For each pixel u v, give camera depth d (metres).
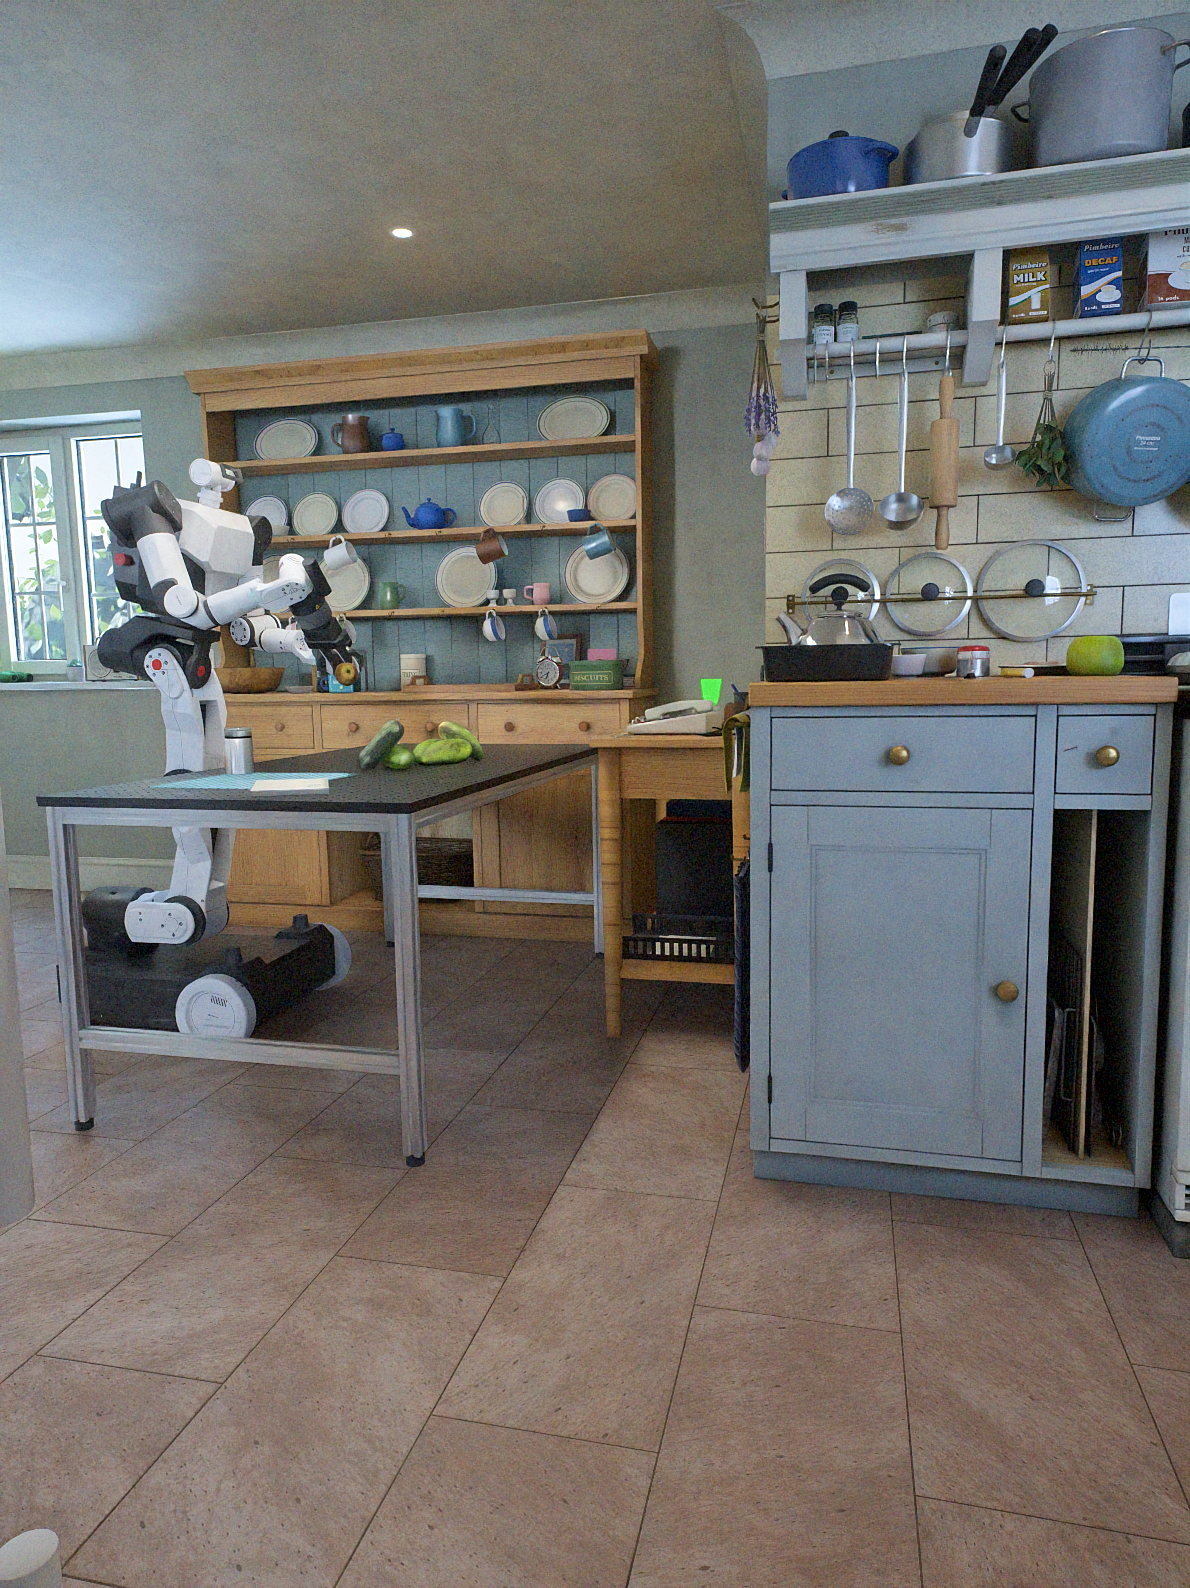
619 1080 2.364
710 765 2.497
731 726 1.820
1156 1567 1.085
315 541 3.933
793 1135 1.812
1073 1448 1.246
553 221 3.038
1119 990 1.810
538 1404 1.329
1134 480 1.976
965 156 1.906
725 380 3.698
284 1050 2.005
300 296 3.607
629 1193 1.854
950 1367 1.388
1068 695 1.605
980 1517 1.148
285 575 2.406
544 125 2.512
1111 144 1.824
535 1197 1.845
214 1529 1.149
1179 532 2.082
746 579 3.765
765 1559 1.097
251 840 3.854
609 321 3.752
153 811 2.013
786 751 1.733
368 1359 1.421
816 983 1.778
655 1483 1.198
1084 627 2.144
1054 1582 1.068
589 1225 1.750
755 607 3.770
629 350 3.534
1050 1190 1.780
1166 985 1.663
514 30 2.146
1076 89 1.837
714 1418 1.299
